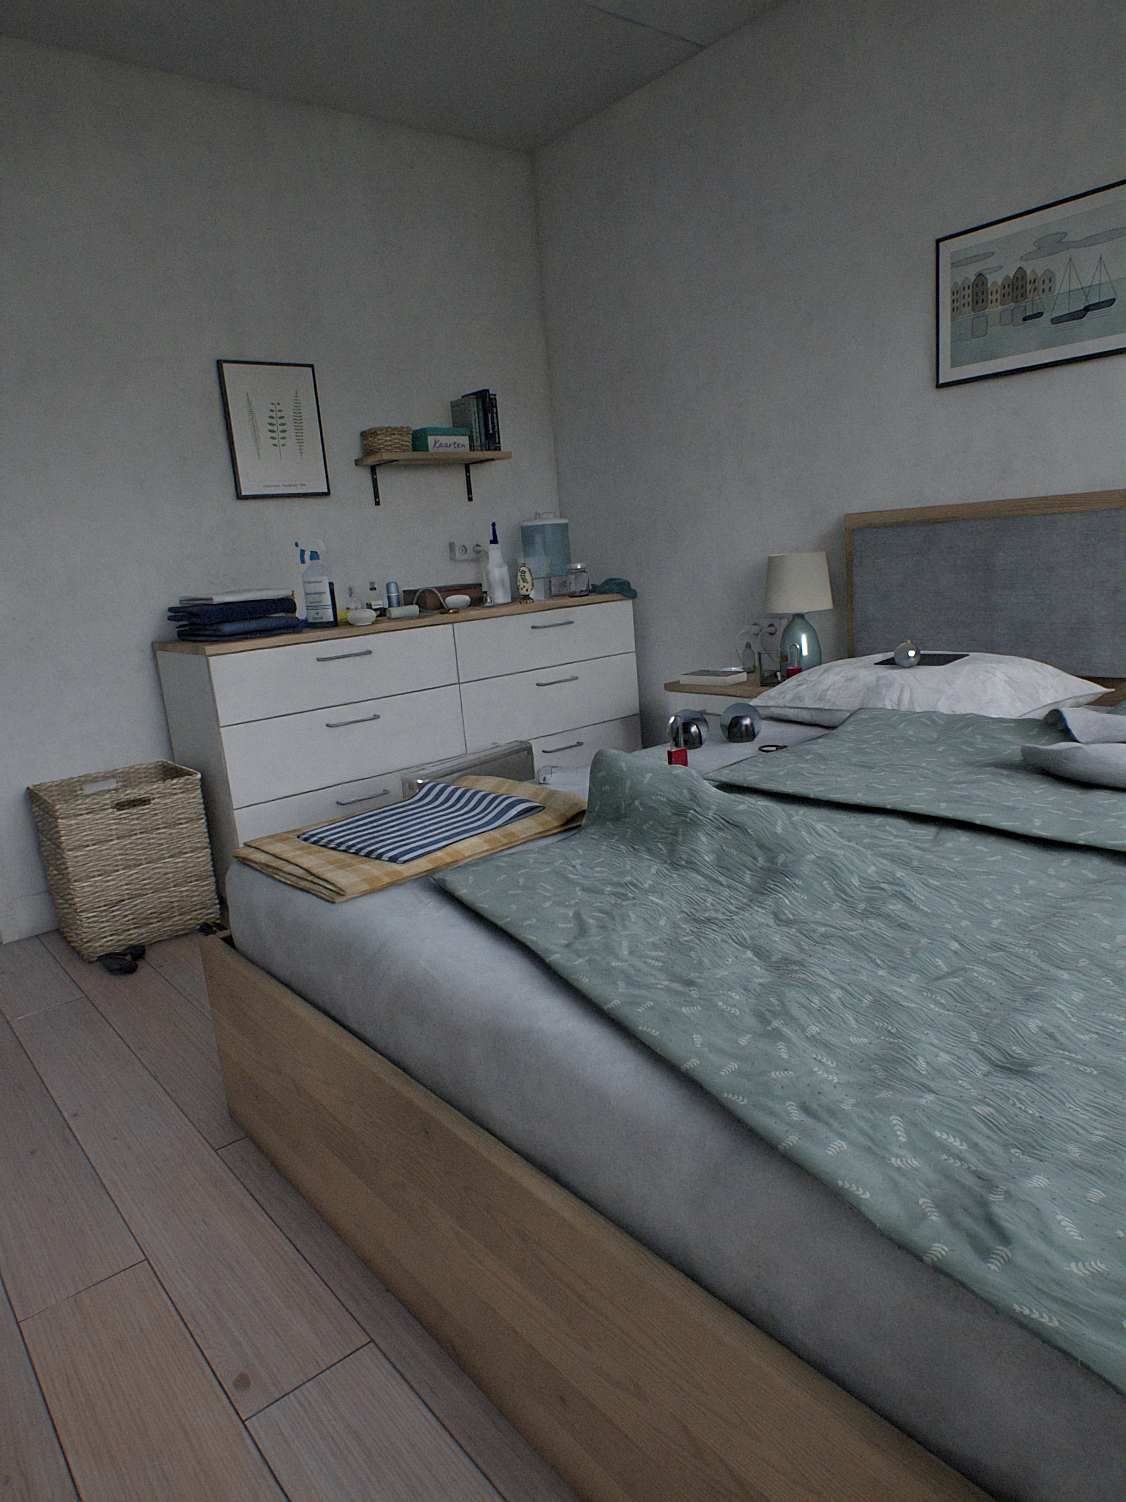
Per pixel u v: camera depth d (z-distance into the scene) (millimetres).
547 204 3677
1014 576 2486
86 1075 2050
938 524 2627
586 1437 1011
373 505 3451
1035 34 2297
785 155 2865
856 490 2904
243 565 3183
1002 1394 642
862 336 2791
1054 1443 617
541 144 3612
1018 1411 635
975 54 2408
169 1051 2123
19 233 2684
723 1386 811
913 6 2499
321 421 3294
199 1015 2284
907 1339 696
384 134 3318
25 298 2711
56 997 2452
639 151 3285
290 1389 1224
